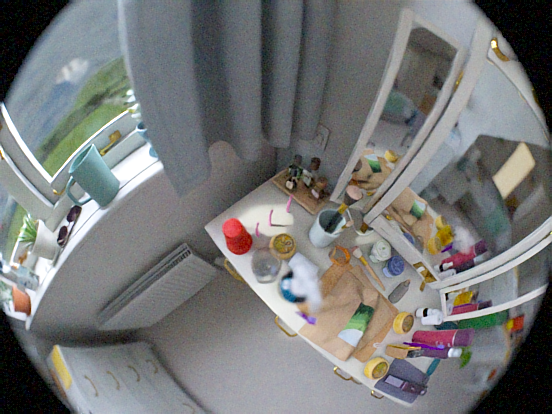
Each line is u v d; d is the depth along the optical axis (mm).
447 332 169
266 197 559
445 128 159
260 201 550
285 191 552
